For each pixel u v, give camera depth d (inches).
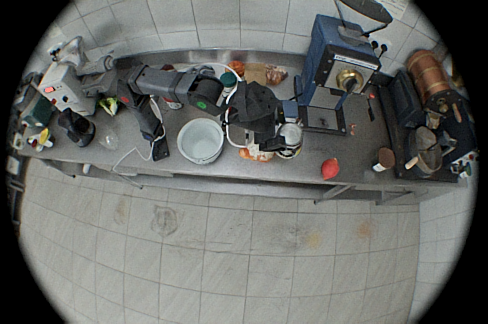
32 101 29.67
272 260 56.85
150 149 34.30
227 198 63.14
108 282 53.11
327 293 52.47
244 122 19.03
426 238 51.70
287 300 52.44
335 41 20.83
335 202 62.07
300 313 50.66
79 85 30.15
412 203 53.90
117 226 59.94
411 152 30.68
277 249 57.92
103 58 26.58
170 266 56.21
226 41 35.78
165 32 33.16
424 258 49.63
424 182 31.43
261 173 32.69
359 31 22.14
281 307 51.71
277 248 58.02
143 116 24.43
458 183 30.85
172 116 36.36
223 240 59.03
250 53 37.57
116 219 60.71
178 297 52.87
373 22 25.09
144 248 57.85
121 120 36.52
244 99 15.64
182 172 33.58
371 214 60.23
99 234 58.72
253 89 15.66
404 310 46.25
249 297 53.11
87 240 57.73
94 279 52.97
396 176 31.50
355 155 33.51
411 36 24.11
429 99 23.82
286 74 38.02
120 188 64.25
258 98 15.86
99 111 37.61
